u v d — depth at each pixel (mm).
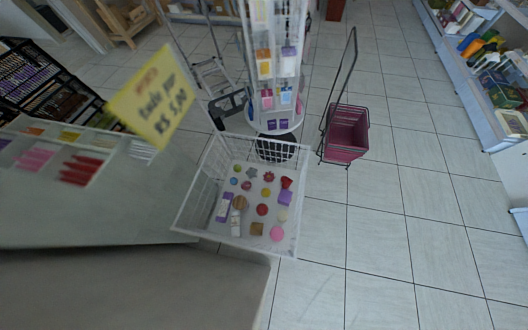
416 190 1377
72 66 2376
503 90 1462
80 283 362
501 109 1455
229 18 2684
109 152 570
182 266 682
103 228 541
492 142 1464
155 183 732
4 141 634
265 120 1155
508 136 1358
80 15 2148
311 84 2042
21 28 2551
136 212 659
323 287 1078
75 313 268
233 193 937
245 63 2283
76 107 1186
